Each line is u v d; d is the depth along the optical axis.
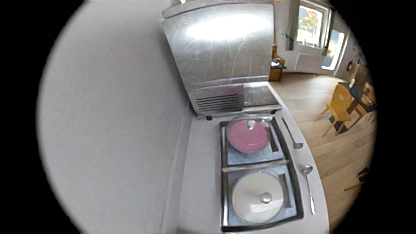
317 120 1.245
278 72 2.046
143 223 0.154
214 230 0.233
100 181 0.106
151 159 0.263
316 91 1.705
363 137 0.587
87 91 0.105
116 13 0.117
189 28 0.256
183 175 0.405
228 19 0.228
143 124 0.253
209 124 0.574
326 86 1.738
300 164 0.310
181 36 0.276
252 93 0.615
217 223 0.251
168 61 0.410
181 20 0.233
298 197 0.216
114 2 0.095
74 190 0.055
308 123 1.274
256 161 0.357
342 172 0.575
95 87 0.120
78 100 0.089
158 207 0.230
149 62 0.282
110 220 0.087
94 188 0.090
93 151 0.109
